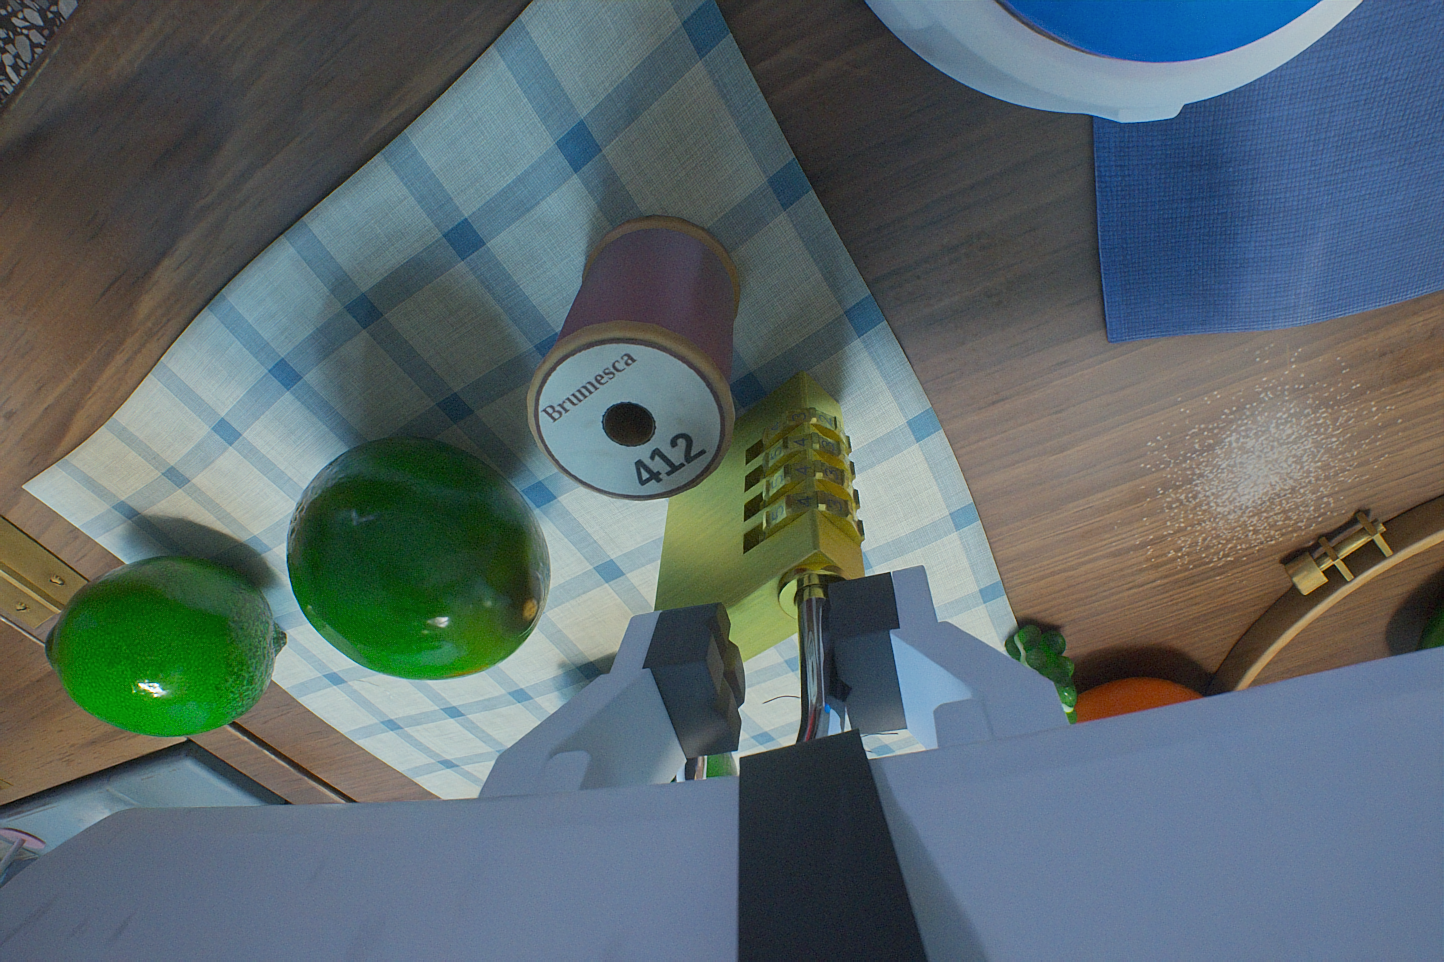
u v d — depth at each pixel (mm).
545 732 94
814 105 119
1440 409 150
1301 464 164
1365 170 115
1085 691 218
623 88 118
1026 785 57
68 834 376
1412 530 168
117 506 190
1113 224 127
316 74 116
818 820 57
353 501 135
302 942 60
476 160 126
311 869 68
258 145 124
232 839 75
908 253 137
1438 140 110
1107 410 157
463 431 169
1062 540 184
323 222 134
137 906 68
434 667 141
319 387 161
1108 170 120
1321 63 105
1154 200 123
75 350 155
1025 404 158
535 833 67
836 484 129
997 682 80
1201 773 52
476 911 60
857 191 129
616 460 113
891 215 132
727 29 111
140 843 78
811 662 106
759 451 151
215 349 154
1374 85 106
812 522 119
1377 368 144
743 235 135
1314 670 220
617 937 54
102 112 119
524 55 114
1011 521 181
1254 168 118
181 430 170
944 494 175
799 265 139
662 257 120
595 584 202
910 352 151
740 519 137
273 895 66
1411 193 116
